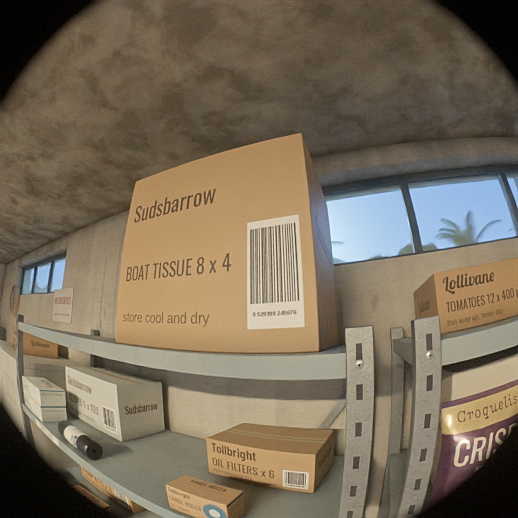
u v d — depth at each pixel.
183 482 0.351
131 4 0.330
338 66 0.553
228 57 0.532
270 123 0.772
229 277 0.463
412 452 0.222
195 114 0.717
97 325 1.121
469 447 0.203
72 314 1.237
